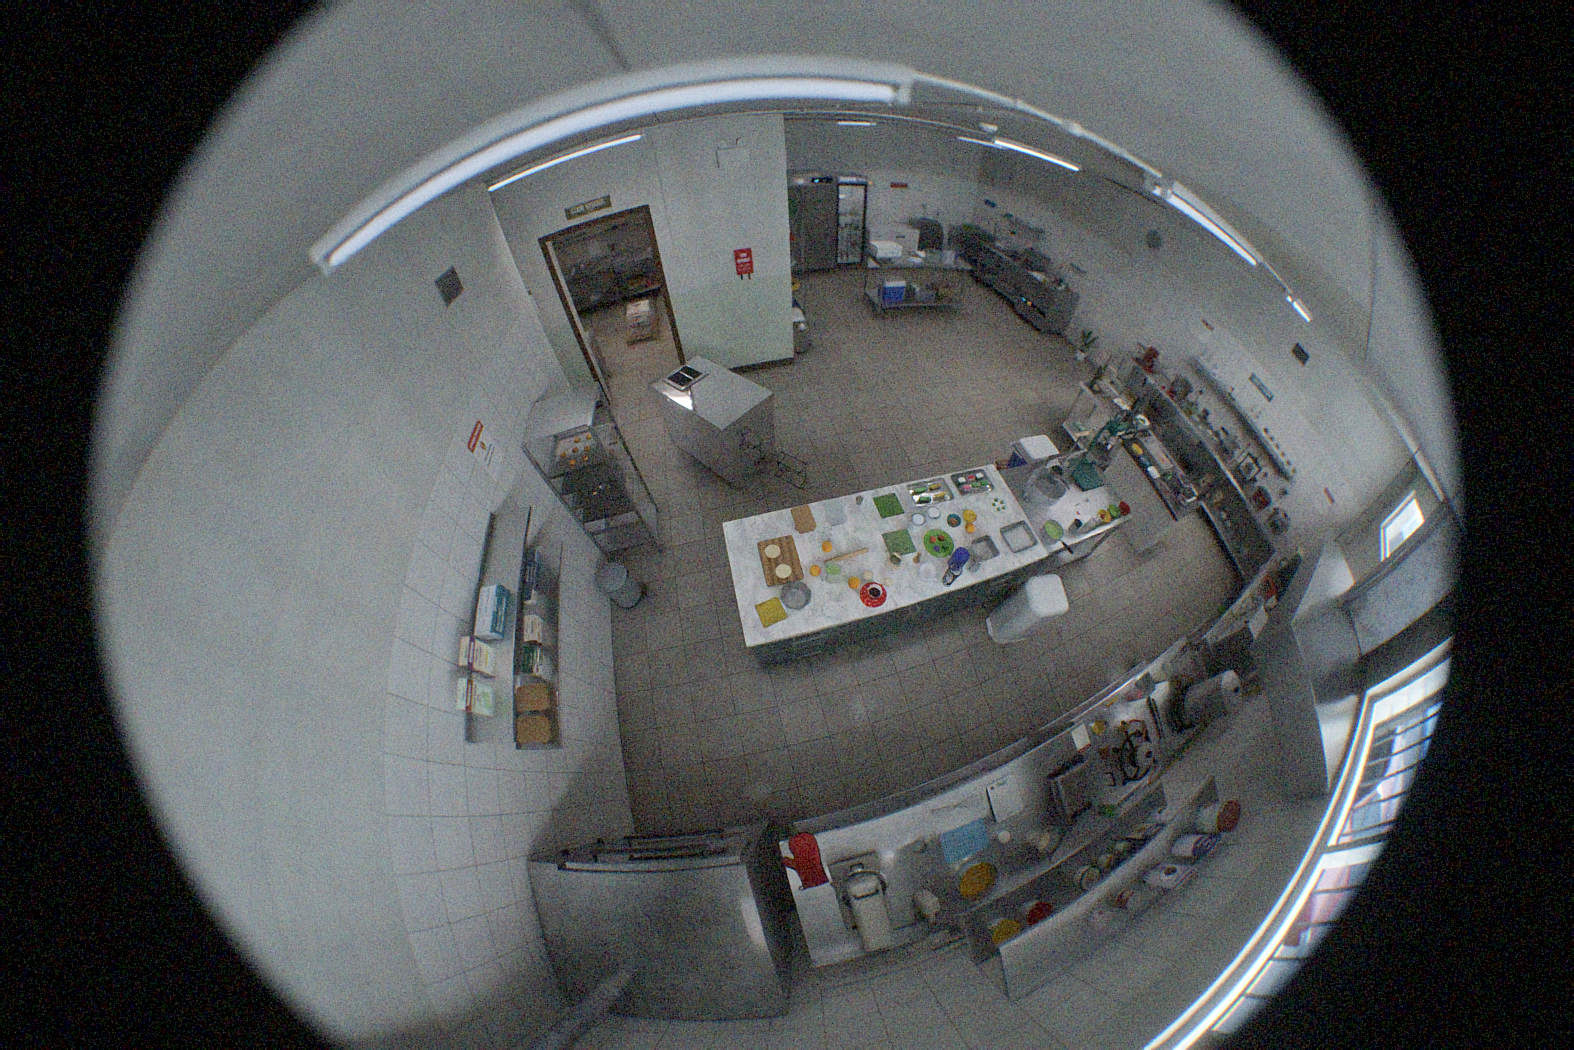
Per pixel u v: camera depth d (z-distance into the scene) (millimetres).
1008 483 2545
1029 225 4760
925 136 4702
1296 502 1670
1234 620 1626
